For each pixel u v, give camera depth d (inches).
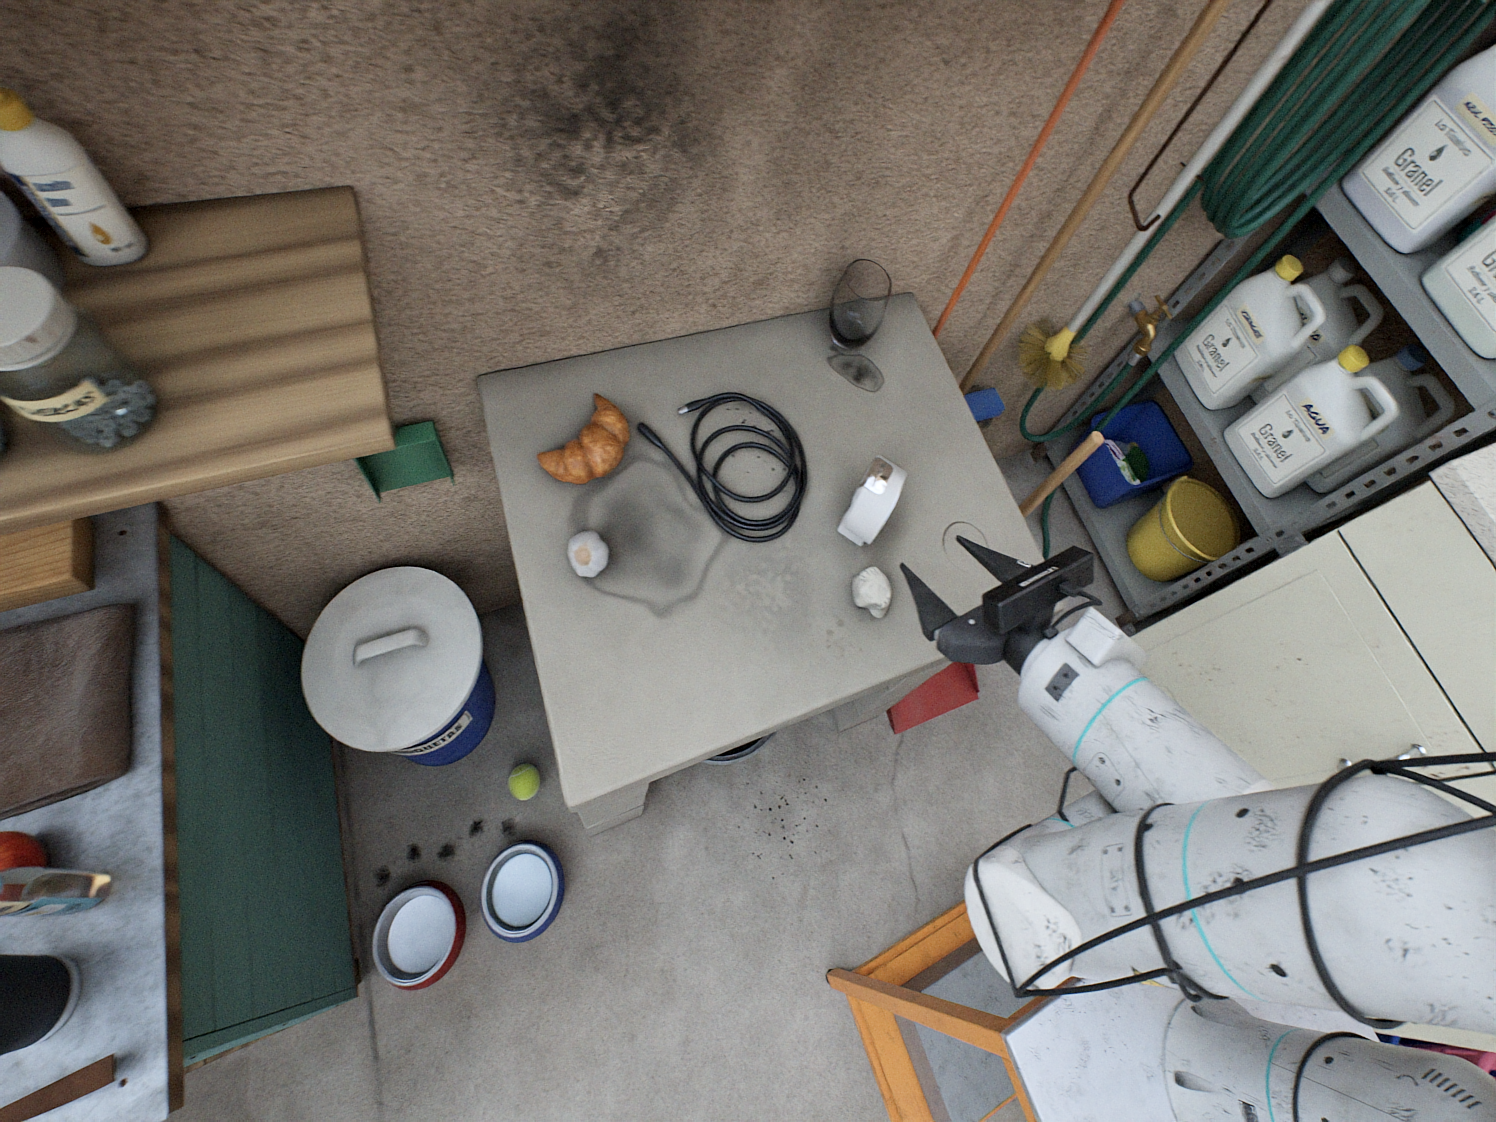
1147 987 30.79
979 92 33.38
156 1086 26.02
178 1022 27.65
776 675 32.73
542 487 34.27
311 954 41.70
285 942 38.88
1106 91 36.60
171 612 34.89
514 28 23.38
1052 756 66.16
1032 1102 28.29
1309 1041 25.39
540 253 31.45
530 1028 50.00
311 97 22.80
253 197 24.48
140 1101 25.78
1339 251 57.19
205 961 31.24
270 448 20.96
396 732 42.80
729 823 58.16
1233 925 14.88
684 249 34.56
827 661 33.50
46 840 28.32
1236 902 14.80
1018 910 20.87
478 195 27.94
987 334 53.81
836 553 35.98
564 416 36.12
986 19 30.13
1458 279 42.73
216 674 37.96
